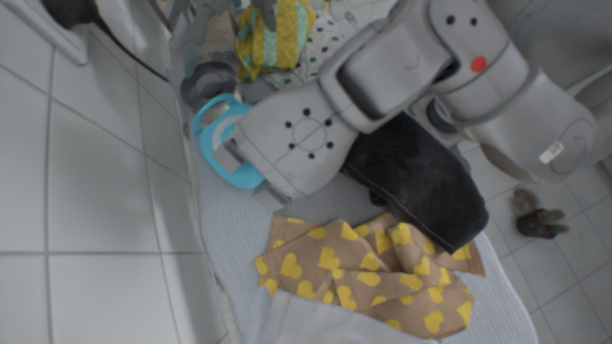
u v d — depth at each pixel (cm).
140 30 45.4
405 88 13.4
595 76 119.7
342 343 26.0
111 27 34.2
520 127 14.7
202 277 38.5
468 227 30.1
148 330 22.2
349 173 32.5
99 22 24.4
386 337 25.8
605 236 118.2
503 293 29.6
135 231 26.0
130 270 23.0
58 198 17.6
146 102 39.3
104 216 22.0
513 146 15.5
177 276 31.3
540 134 14.8
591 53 21.3
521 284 110.2
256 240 31.7
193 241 40.3
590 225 120.2
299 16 36.7
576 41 21.6
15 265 13.1
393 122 34.6
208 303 37.0
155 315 24.1
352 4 85.6
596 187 127.8
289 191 19.6
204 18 23.8
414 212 31.4
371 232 30.6
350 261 29.5
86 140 22.7
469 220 30.3
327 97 15.3
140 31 45.3
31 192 15.6
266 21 31.2
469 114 16.3
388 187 30.8
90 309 17.0
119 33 36.2
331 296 28.3
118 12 37.8
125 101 32.6
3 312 11.7
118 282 20.9
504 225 120.0
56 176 18.1
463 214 30.6
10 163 14.7
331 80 14.5
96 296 18.0
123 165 27.8
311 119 16.1
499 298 29.4
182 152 49.4
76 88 23.3
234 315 28.6
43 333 13.2
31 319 12.9
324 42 38.8
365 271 29.6
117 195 25.0
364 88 14.5
